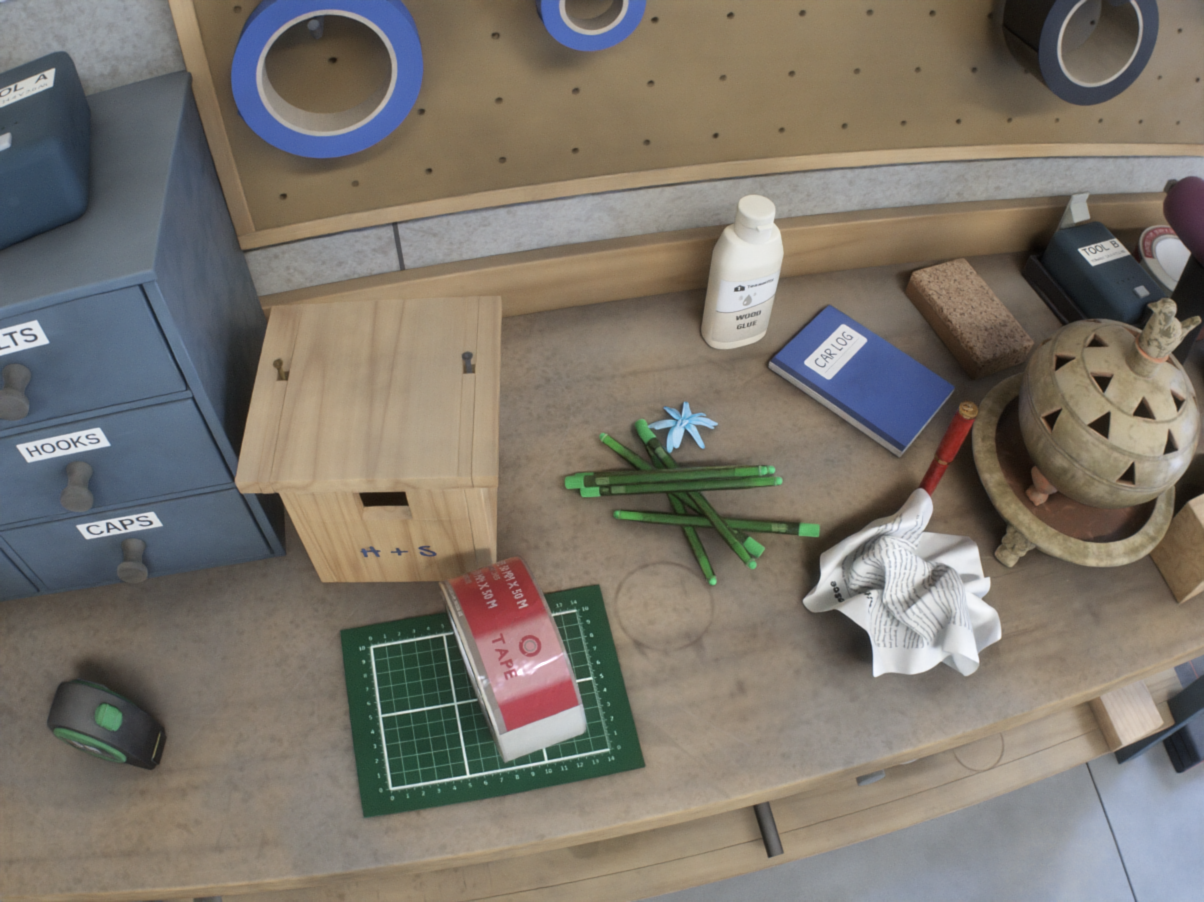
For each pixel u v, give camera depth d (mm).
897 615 604
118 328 445
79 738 513
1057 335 608
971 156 731
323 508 567
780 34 603
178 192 487
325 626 629
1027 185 809
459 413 533
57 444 502
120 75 530
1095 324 598
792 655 624
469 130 619
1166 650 622
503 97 603
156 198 449
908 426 723
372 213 656
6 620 617
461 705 597
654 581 655
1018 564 665
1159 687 1273
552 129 635
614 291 793
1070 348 587
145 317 445
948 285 788
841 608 601
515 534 674
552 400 742
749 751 586
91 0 479
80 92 463
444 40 556
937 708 602
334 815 555
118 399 487
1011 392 693
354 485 511
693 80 624
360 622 632
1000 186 804
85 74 520
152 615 628
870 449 722
